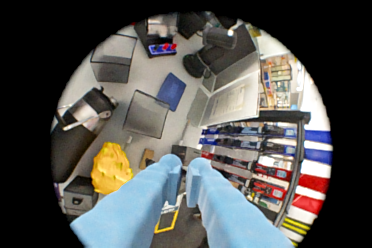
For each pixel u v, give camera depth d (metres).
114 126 0.173
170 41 0.175
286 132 0.470
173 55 0.214
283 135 0.485
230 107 0.218
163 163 0.096
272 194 0.462
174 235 1.554
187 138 0.319
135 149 0.216
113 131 0.174
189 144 0.329
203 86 0.322
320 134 0.272
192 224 1.880
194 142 0.343
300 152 0.353
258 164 0.544
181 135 0.301
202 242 2.606
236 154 2.664
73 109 0.072
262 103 4.531
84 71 0.091
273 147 0.490
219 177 0.087
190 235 1.948
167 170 0.090
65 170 0.075
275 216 0.397
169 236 1.466
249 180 0.598
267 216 0.438
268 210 0.449
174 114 0.270
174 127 0.278
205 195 0.068
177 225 1.552
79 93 0.101
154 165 0.096
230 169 2.559
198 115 0.332
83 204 0.091
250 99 0.170
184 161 0.224
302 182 0.332
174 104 0.251
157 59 0.192
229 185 0.071
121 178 0.139
